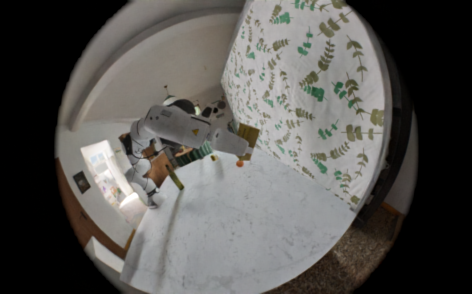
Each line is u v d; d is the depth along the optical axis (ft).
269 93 1.471
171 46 2.716
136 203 6.935
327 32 0.242
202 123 0.787
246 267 0.604
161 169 8.785
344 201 0.721
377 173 0.291
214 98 12.508
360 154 0.483
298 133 1.277
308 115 0.977
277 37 0.678
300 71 0.759
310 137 1.086
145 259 0.617
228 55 1.903
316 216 0.813
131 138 1.126
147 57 2.429
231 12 1.647
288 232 0.821
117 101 3.386
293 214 0.996
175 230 1.248
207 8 1.331
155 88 5.575
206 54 4.771
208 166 3.350
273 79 1.209
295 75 0.849
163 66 3.862
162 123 0.644
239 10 1.617
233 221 1.232
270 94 1.461
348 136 0.576
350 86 0.377
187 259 0.753
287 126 1.450
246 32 0.975
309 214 0.885
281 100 1.300
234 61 1.880
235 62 1.869
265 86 1.465
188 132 0.742
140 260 0.563
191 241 1.028
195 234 1.140
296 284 0.797
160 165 8.871
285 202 1.211
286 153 1.785
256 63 1.312
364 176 0.455
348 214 0.566
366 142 0.402
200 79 8.402
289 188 1.398
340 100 0.528
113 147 4.298
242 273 0.548
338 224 0.566
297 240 0.690
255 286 0.387
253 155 2.904
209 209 1.581
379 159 0.271
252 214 1.246
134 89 3.875
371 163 0.373
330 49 0.337
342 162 0.712
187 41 2.915
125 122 6.140
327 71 0.497
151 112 0.601
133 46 1.181
